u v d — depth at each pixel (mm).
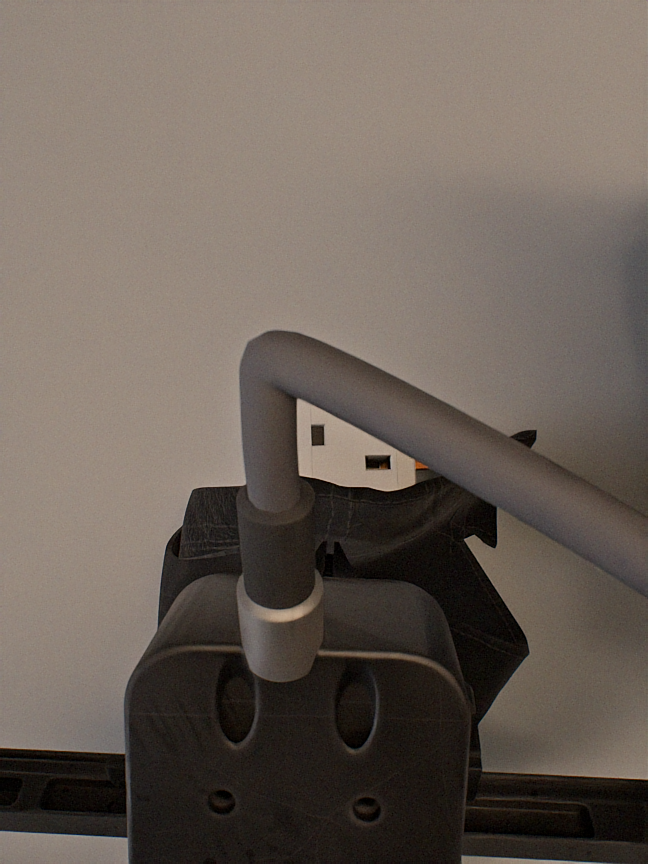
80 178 335
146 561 307
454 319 332
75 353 321
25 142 336
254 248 333
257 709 96
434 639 101
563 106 353
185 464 315
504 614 305
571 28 360
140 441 315
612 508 60
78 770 183
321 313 329
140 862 102
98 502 310
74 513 309
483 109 350
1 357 319
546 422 326
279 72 348
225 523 270
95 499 310
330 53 351
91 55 345
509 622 305
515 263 338
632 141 351
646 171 349
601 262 340
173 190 336
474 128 348
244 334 326
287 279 331
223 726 99
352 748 97
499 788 180
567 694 306
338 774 98
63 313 323
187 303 327
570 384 329
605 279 338
